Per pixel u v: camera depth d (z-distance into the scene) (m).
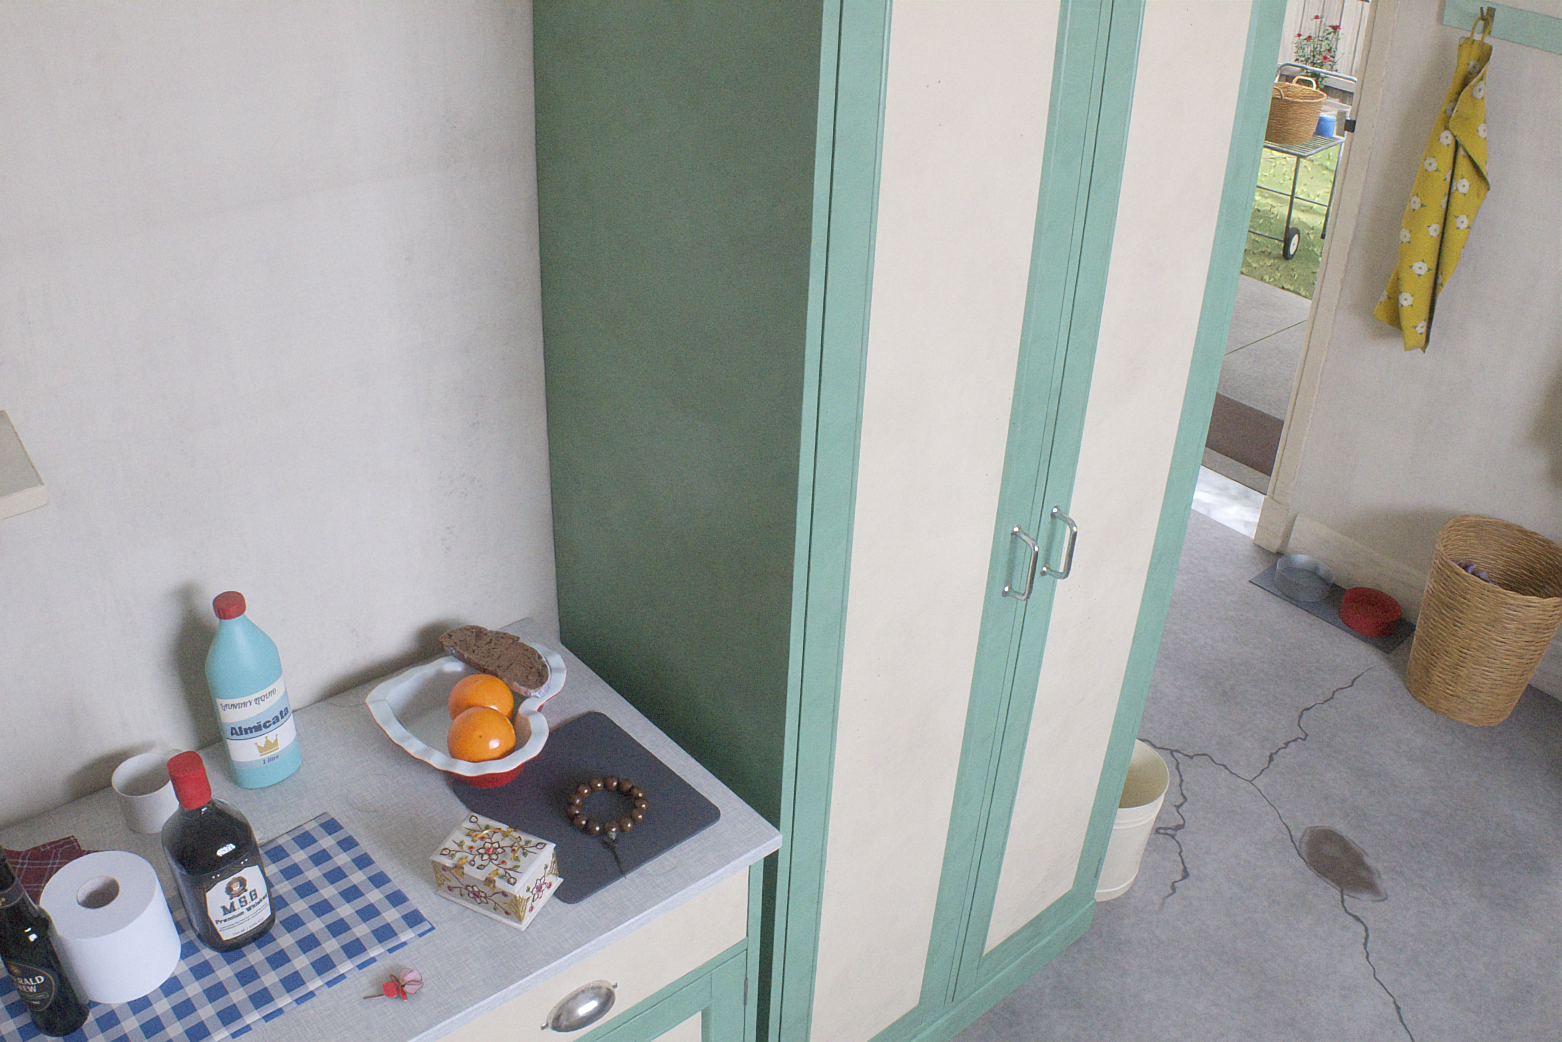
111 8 1.083
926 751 1.684
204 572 1.399
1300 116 5.890
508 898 1.262
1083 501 1.693
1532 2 2.621
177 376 1.285
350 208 1.345
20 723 1.304
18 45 1.039
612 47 1.293
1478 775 2.809
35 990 1.055
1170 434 1.789
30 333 1.157
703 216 1.264
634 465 1.513
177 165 1.193
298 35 1.221
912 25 1.130
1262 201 7.082
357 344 1.420
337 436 1.450
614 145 1.344
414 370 1.486
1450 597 2.878
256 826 1.377
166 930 1.171
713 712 1.550
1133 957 2.340
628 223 1.369
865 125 1.136
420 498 1.566
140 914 1.126
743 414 1.314
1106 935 2.389
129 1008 1.137
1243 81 1.545
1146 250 1.550
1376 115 3.014
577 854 1.373
